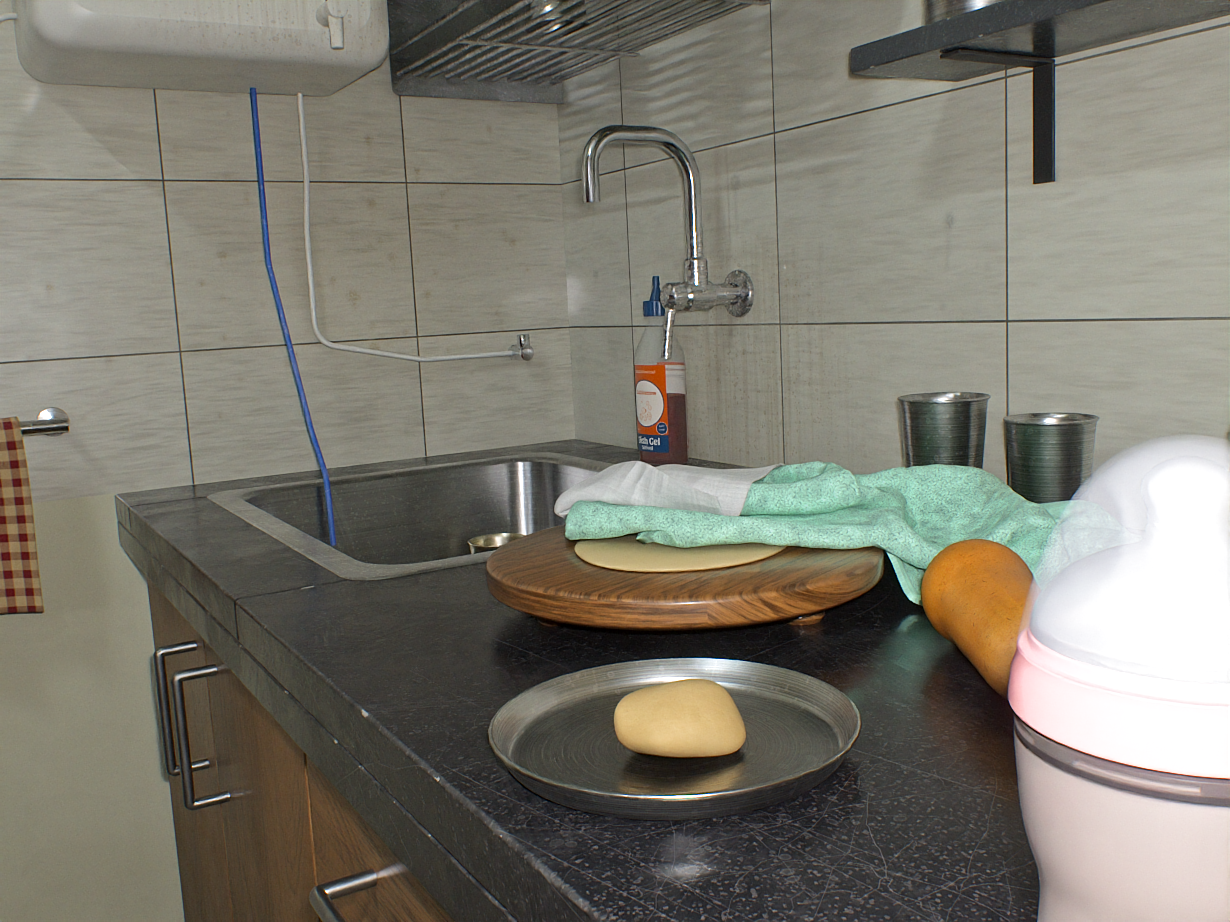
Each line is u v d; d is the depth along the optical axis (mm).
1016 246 934
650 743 455
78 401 1286
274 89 1318
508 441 1573
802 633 641
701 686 483
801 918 348
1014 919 342
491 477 1421
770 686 538
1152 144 821
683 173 1210
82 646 1311
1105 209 860
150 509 1187
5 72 1219
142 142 1296
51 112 1245
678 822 417
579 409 1608
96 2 1066
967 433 899
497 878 423
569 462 1382
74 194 1265
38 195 1246
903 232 1040
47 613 1289
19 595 1207
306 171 1361
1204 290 800
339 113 1411
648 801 407
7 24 1216
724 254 1276
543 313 1584
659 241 1386
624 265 1461
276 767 839
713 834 406
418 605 744
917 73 915
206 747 1099
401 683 589
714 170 1275
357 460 1463
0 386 1244
